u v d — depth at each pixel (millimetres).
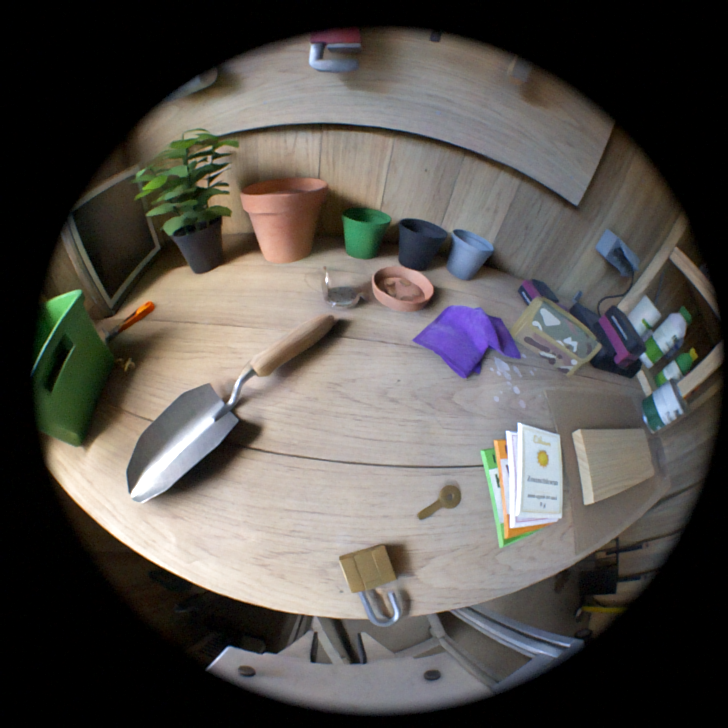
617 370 364
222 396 220
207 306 289
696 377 202
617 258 346
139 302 273
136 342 230
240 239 415
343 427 228
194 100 124
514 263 487
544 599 645
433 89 178
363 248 386
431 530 181
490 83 143
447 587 148
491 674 195
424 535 178
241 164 299
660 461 255
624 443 243
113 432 156
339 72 140
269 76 136
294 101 194
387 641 546
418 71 149
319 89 180
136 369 209
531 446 232
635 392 368
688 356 266
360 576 139
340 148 301
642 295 402
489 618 249
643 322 432
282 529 162
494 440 240
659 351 375
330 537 167
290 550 153
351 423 232
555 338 296
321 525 171
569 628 461
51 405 73
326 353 275
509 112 184
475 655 473
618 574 503
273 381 243
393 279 378
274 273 352
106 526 93
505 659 421
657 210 200
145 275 317
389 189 375
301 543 159
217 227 288
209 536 140
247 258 372
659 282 371
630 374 373
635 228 284
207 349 249
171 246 388
